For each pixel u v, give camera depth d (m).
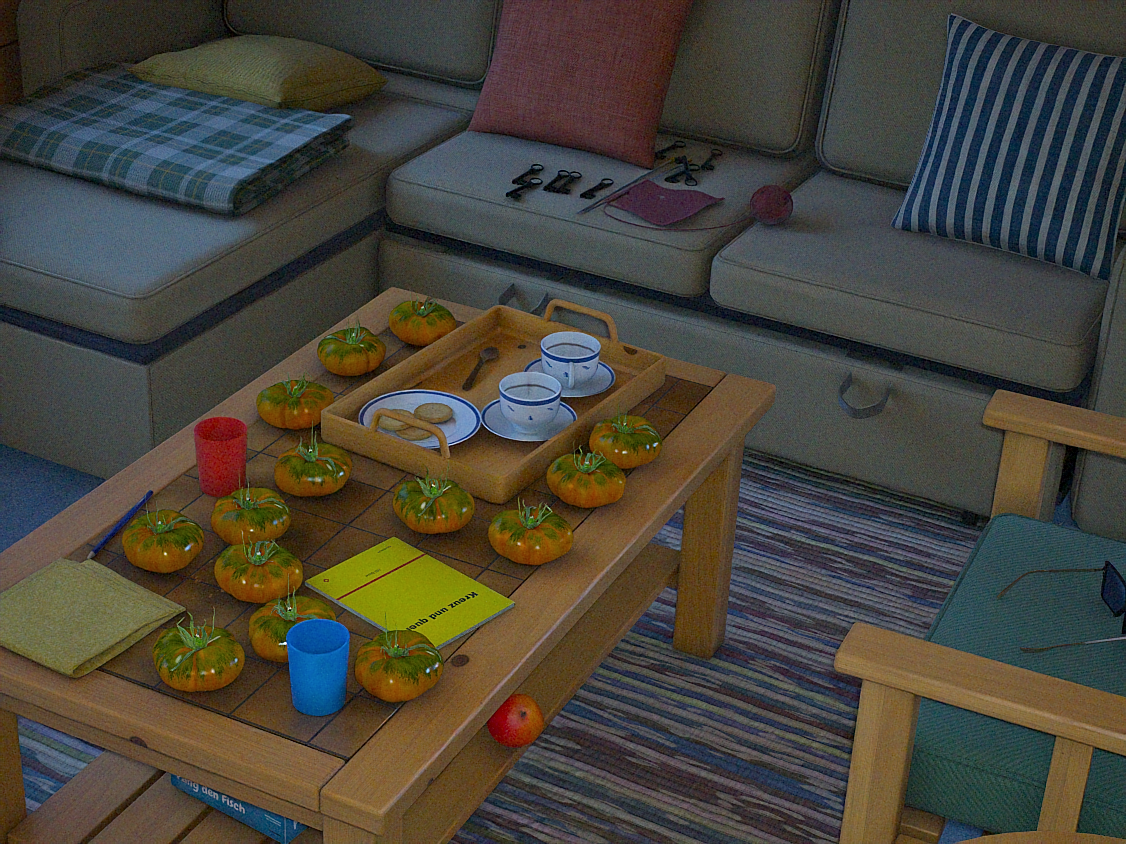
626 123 3.708
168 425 3.286
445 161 3.720
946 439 3.318
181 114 3.682
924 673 2.082
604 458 2.574
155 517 2.391
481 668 2.225
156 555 2.337
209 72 3.777
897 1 3.607
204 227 3.393
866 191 3.694
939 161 3.461
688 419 2.778
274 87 3.723
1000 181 3.396
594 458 2.534
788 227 3.519
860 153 3.697
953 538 3.392
